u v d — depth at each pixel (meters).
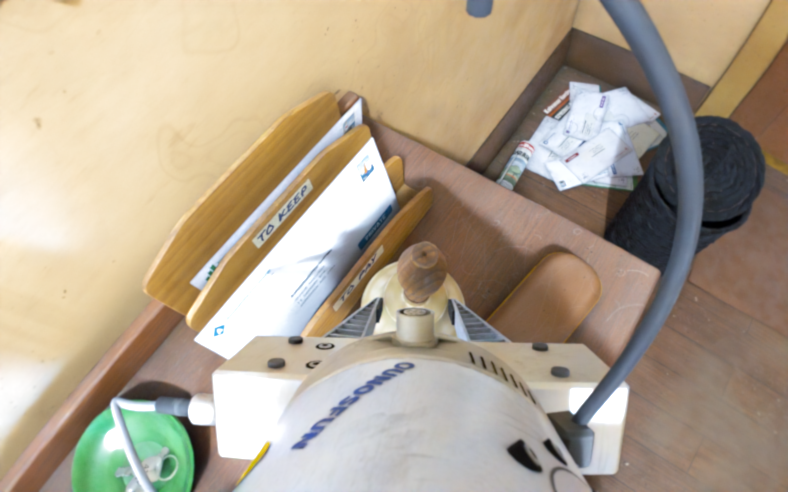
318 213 0.364
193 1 0.320
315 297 0.411
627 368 0.100
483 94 1.027
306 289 0.395
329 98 0.414
